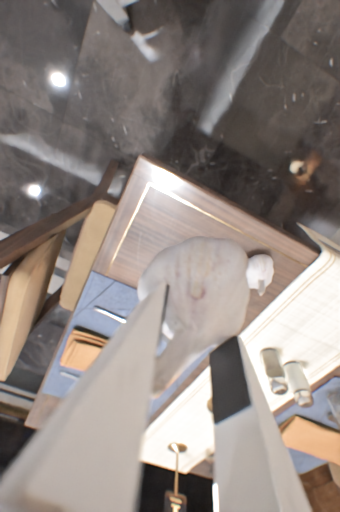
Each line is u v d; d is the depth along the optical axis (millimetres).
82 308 504
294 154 1031
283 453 77
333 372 571
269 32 842
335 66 879
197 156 1054
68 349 548
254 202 1143
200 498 1340
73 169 1108
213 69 901
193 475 1476
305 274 436
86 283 471
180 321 104
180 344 99
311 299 465
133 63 903
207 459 799
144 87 939
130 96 956
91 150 1063
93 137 1037
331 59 870
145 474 2018
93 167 1099
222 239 112
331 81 901
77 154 1074
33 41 886
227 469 78
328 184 1085
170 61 895
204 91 936
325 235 1208
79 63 911
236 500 70
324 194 1108
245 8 815
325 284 445
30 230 496
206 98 947
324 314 483
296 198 1124
